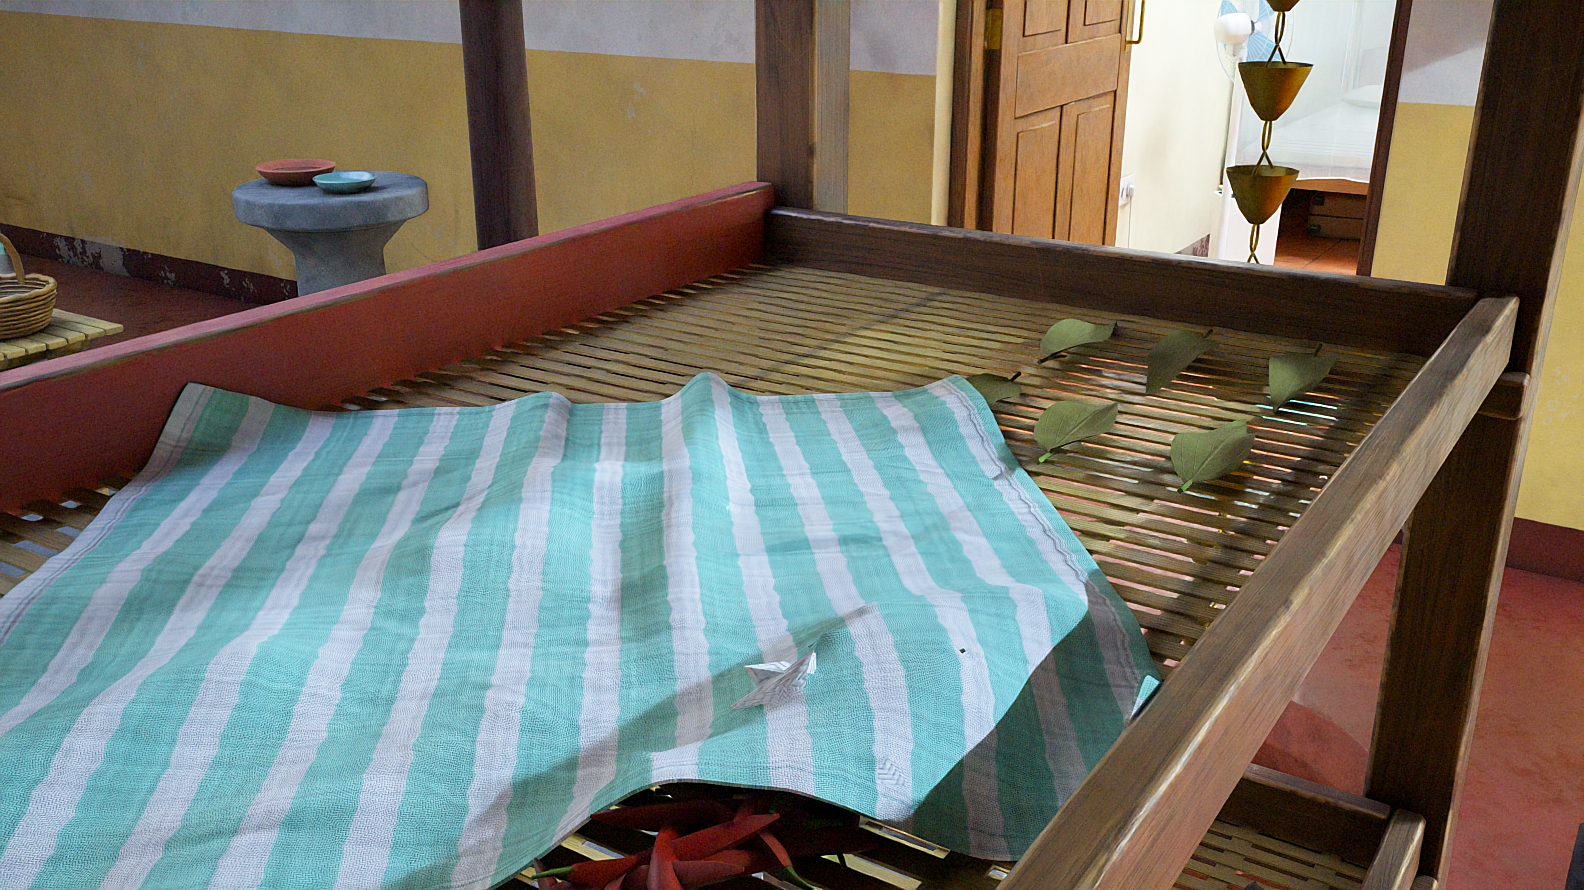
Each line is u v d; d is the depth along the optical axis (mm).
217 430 639
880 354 780
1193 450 614
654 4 4083
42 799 381
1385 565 3279
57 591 495
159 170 5556
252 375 661
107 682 439
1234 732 386
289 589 507
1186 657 395
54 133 5855
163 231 5658
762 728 376
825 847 357
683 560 512
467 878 352
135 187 5671
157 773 396
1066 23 4132
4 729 407
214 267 5551
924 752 378
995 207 3932
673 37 4080
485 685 439
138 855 364
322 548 539
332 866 357
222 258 5508
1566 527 3181
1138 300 857
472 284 767
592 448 639
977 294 902
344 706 431
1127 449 643
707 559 518
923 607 446
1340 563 470
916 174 3788
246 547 540
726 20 3968
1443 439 619
